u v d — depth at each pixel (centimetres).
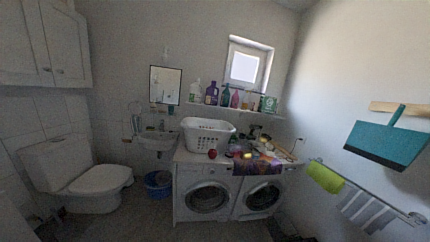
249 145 112.5
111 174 94.5
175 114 114.5
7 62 44.7
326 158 78.1
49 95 73.4
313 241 75.0
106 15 85.2
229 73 129.9
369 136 51.3
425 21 39.9
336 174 62.0
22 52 48.9
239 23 104.7
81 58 79.4
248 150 89.1
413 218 36.5
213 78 118.8
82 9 80.6
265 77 133.4
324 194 75.4
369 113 57.2
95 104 106.4
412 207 39.6
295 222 94.1
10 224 48.0
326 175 66.8
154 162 139.0
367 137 52.1
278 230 92.4
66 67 70.2
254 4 100.8
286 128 124.2
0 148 52.9
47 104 72.7
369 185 53.6
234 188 96.9
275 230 95.9
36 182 66.0
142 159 135.1
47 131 74.3
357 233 54.6
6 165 55.4
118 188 88.6
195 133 77.9
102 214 93.6
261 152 103.7
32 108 64.9
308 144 94.7
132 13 88.2
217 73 117.8
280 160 93.2
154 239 85.0
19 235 51.1
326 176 66.8
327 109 81.3
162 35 98.0
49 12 55.7
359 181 57.9
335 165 71.5
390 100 49.5
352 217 51.0
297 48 115.1
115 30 90.0
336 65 76.3
